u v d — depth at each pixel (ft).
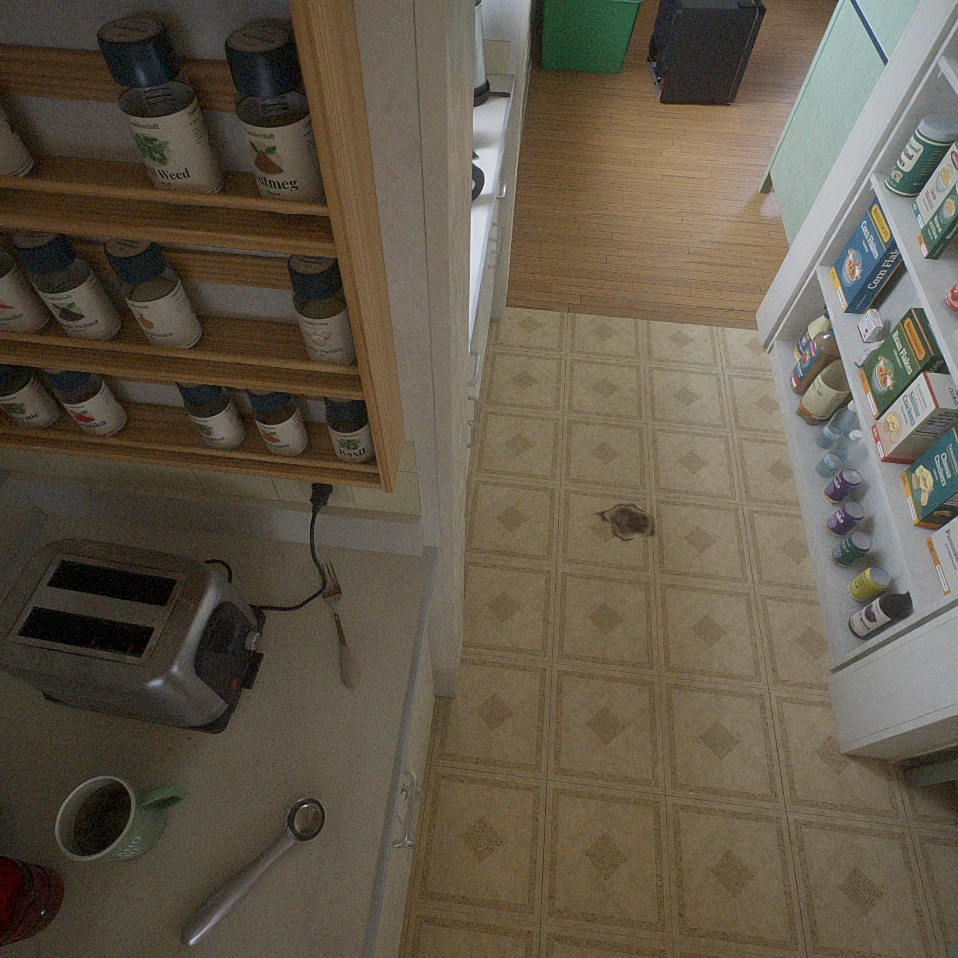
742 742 5.449
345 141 1.230
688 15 10.337
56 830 2.127
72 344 1.754
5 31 1.309
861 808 5.182
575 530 6.577
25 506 3.029
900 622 4.892
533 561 6.370
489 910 4.751
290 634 2.844
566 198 9.860
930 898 4.846
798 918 4.760
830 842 5.042
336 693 2.704
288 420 2.065
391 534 2.905
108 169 1.504
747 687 5.711
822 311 7.413
